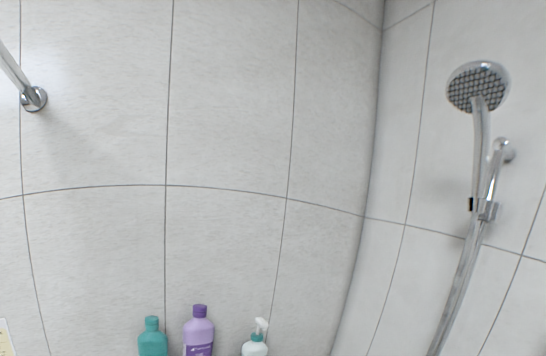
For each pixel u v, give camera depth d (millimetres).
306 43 329
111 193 451
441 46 227
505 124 202
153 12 254
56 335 573
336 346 837
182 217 517
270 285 663
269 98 403
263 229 576
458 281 332
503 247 281
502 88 126
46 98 303
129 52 295
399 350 587
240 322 698
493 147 214
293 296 701
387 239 563
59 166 390
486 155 201
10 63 179
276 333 753
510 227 258
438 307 457
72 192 426
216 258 587
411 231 485
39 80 281
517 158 207
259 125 437
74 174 408
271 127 443
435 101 297
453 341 428
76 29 243
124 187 452
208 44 313
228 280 625
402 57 307
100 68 302
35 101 295
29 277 486
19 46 231
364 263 662
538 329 243
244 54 335
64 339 584
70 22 232
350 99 421
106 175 428
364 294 685
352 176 545
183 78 350
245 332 720
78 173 410
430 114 321
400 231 517
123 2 231
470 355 388
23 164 364
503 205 259
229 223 549
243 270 621
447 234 394
